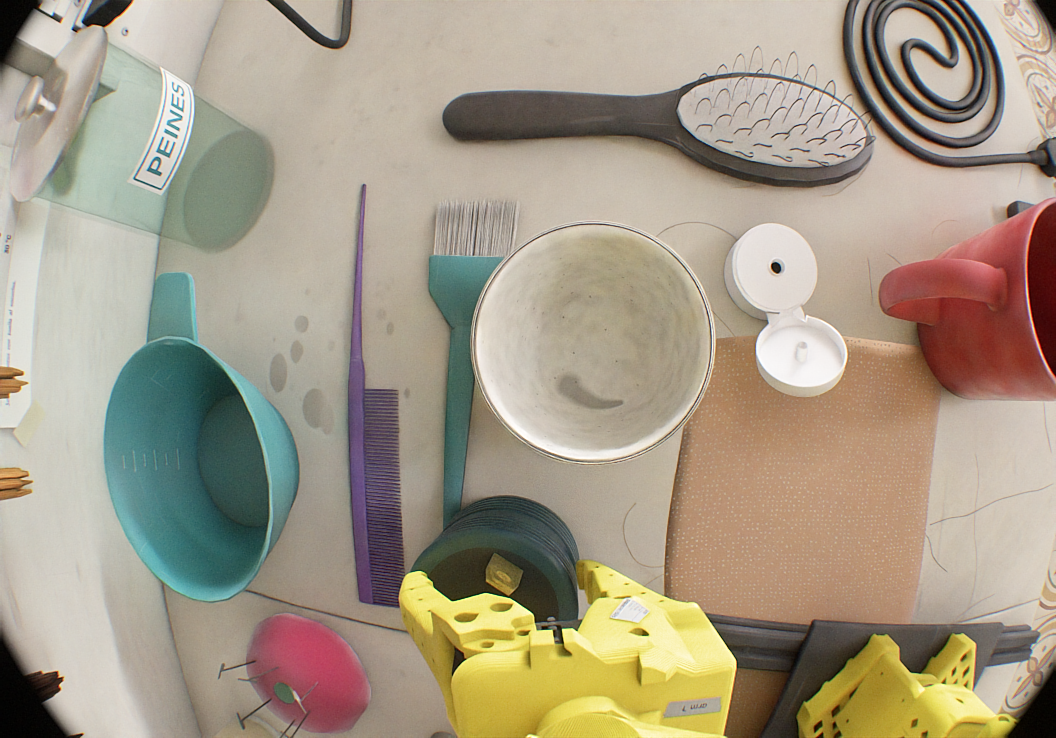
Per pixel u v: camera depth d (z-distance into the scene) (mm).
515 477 259
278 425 246
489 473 261
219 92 307
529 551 195
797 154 227
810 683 202
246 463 279
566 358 246
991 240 164
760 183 241
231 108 303
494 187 268
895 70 234
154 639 277
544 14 270
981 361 174
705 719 107
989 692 199
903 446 227
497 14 274
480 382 194
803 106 225
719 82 234
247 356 287
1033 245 176
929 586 218
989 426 217
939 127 229
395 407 270
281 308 285
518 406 207
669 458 248
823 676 202
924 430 225
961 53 225
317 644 247
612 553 249
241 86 303
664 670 103
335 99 288
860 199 237
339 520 273
